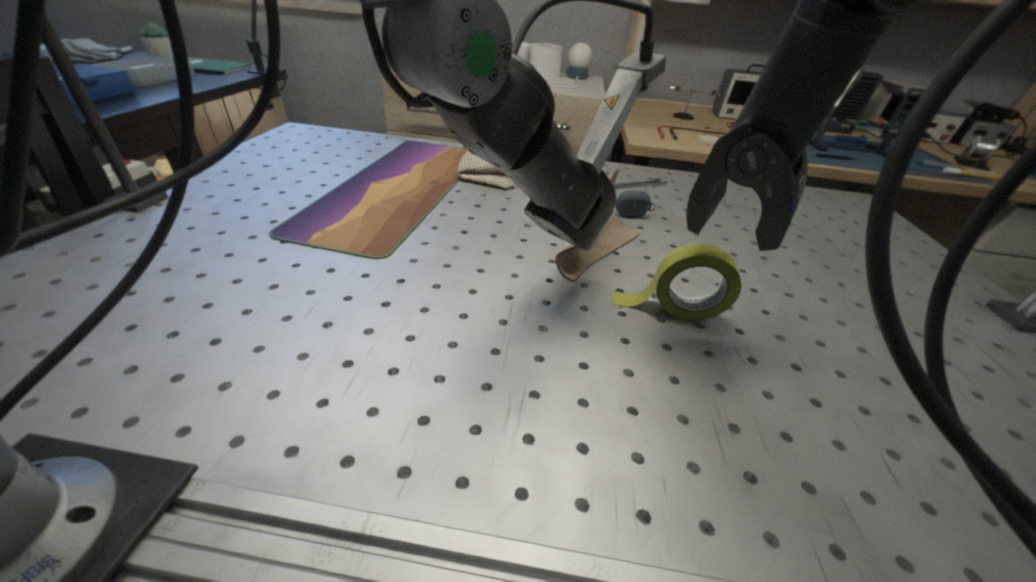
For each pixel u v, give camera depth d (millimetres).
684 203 835
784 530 328
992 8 1289
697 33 1436
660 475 357
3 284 488
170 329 451
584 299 551
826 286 624
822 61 305
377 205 719
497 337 480
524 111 315
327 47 1637
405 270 574
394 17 250
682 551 310
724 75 1366
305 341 452
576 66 1442
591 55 1431
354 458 350
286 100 1791
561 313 524
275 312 485
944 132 1294
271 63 275
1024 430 428
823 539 324
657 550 309
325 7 1523
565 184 398
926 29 1342
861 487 363
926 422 427
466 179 831
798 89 322
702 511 335
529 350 467
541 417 396
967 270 698
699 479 357
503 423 387
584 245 490
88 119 579
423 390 411
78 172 705
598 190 445
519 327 497
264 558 251
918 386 161
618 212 758
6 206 190
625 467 361
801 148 349
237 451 346
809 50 306
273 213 674
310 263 570
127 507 262
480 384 422
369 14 255
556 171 378
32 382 248
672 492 346
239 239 604
